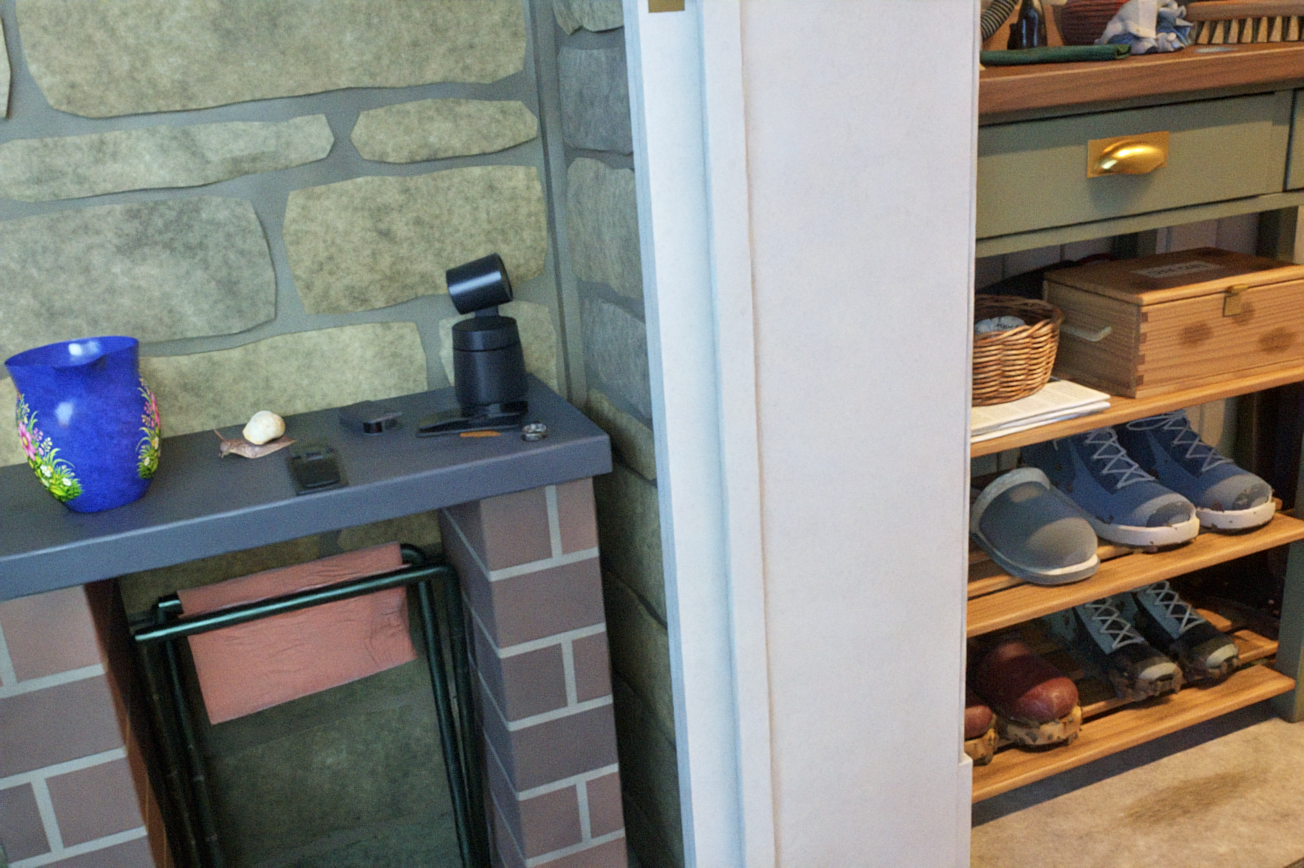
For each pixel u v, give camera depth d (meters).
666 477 0.993
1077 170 1.136
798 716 1.113
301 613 1.051
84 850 0.924
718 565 1.029
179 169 1.017
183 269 1.044
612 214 1.008
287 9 1.016
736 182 0.919
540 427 1.000
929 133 0.988
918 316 1.037
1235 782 1.422
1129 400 1.291
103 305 1.026
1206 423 1.831
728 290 0.943
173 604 1.033
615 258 1.028
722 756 1.091
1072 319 1.370
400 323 1.137
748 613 1.041
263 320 1.087
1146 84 1.112
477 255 1.141
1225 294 1.292
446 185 1.118
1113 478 1.441
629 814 1.351
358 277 1.104
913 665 1.152
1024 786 1.444
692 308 0.949
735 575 1.024
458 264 1.139
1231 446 1.868
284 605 1.015
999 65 1.223
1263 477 1.562
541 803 1.078
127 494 0.897
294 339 1.102
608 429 1.142
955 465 1.101
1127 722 1.446
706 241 0.937
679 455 0.983
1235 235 1.743
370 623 1.079
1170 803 1.394
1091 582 1.335
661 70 0.883
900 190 0.993
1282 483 1.534
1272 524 1.446
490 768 1.176
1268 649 1.587
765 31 0.906
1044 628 1.609
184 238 1.039
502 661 1.021
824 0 0.918
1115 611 1.540
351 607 1.065
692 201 0.922
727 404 0.973
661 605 1.112
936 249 1.024
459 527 1.082
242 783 1.205
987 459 1.680
